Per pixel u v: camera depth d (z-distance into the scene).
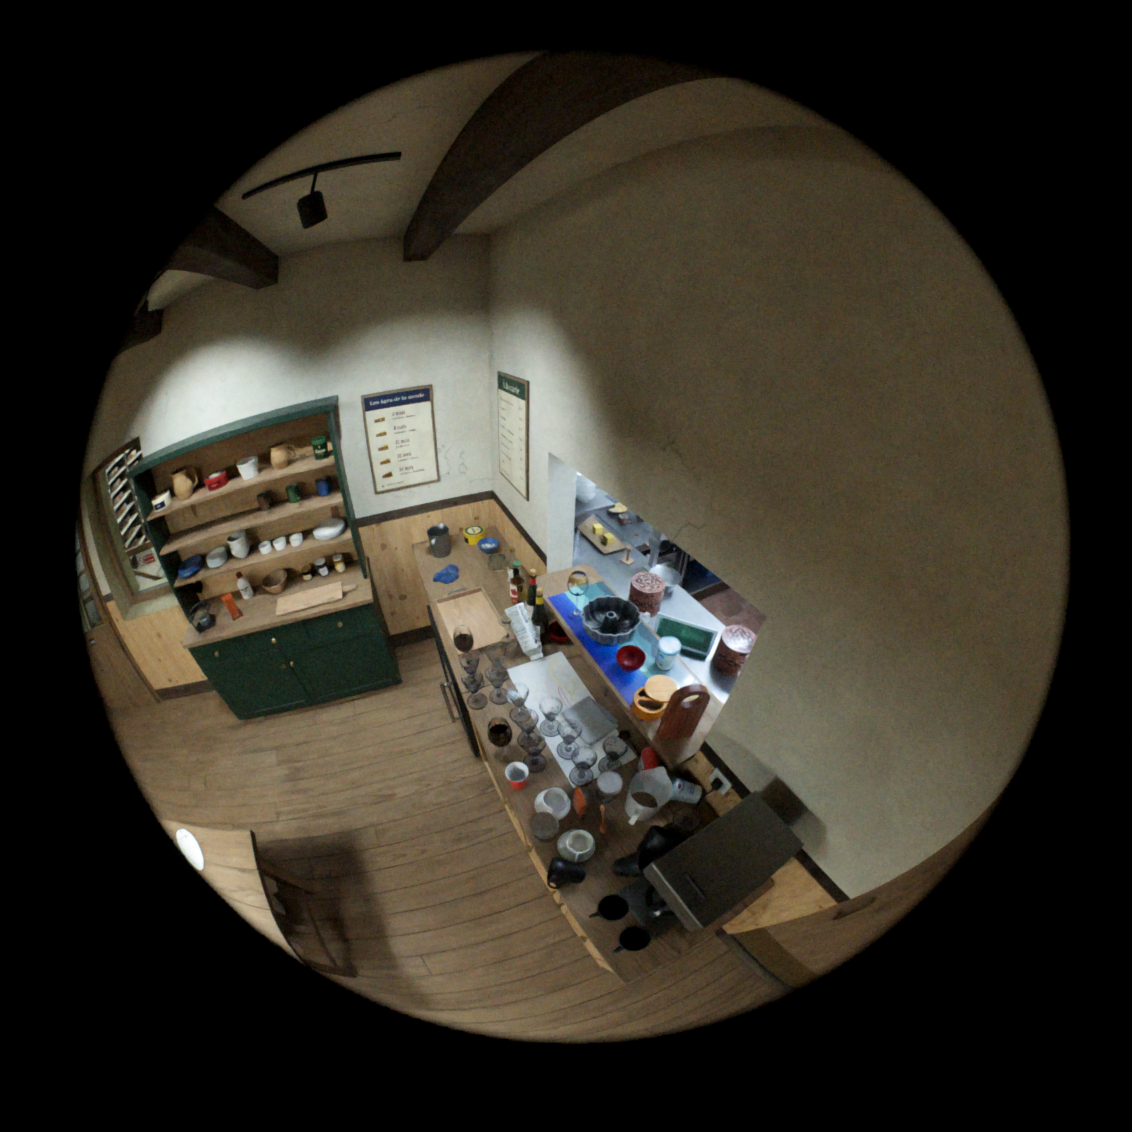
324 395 1.822
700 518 0.986
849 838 0.621
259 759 1.819
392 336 1.855
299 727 2.133
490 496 2.703
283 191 0.542
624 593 2.253
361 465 2.143
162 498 1.328
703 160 0.571
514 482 2.181
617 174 0.823
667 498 1.088
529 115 0.347
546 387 1.599
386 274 1.642
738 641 1.688
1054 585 0.208
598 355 1.207
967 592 0.403
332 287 1.528
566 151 0.721
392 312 1.780
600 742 1.415
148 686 1.697
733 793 1.040
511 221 1.508
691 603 2.192
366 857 1.491
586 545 2.672
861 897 0.562
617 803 1.191
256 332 1.415
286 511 1.828
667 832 1.049
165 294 0.703
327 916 1.066
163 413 1.246
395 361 1.940
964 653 0.408
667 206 0.734
